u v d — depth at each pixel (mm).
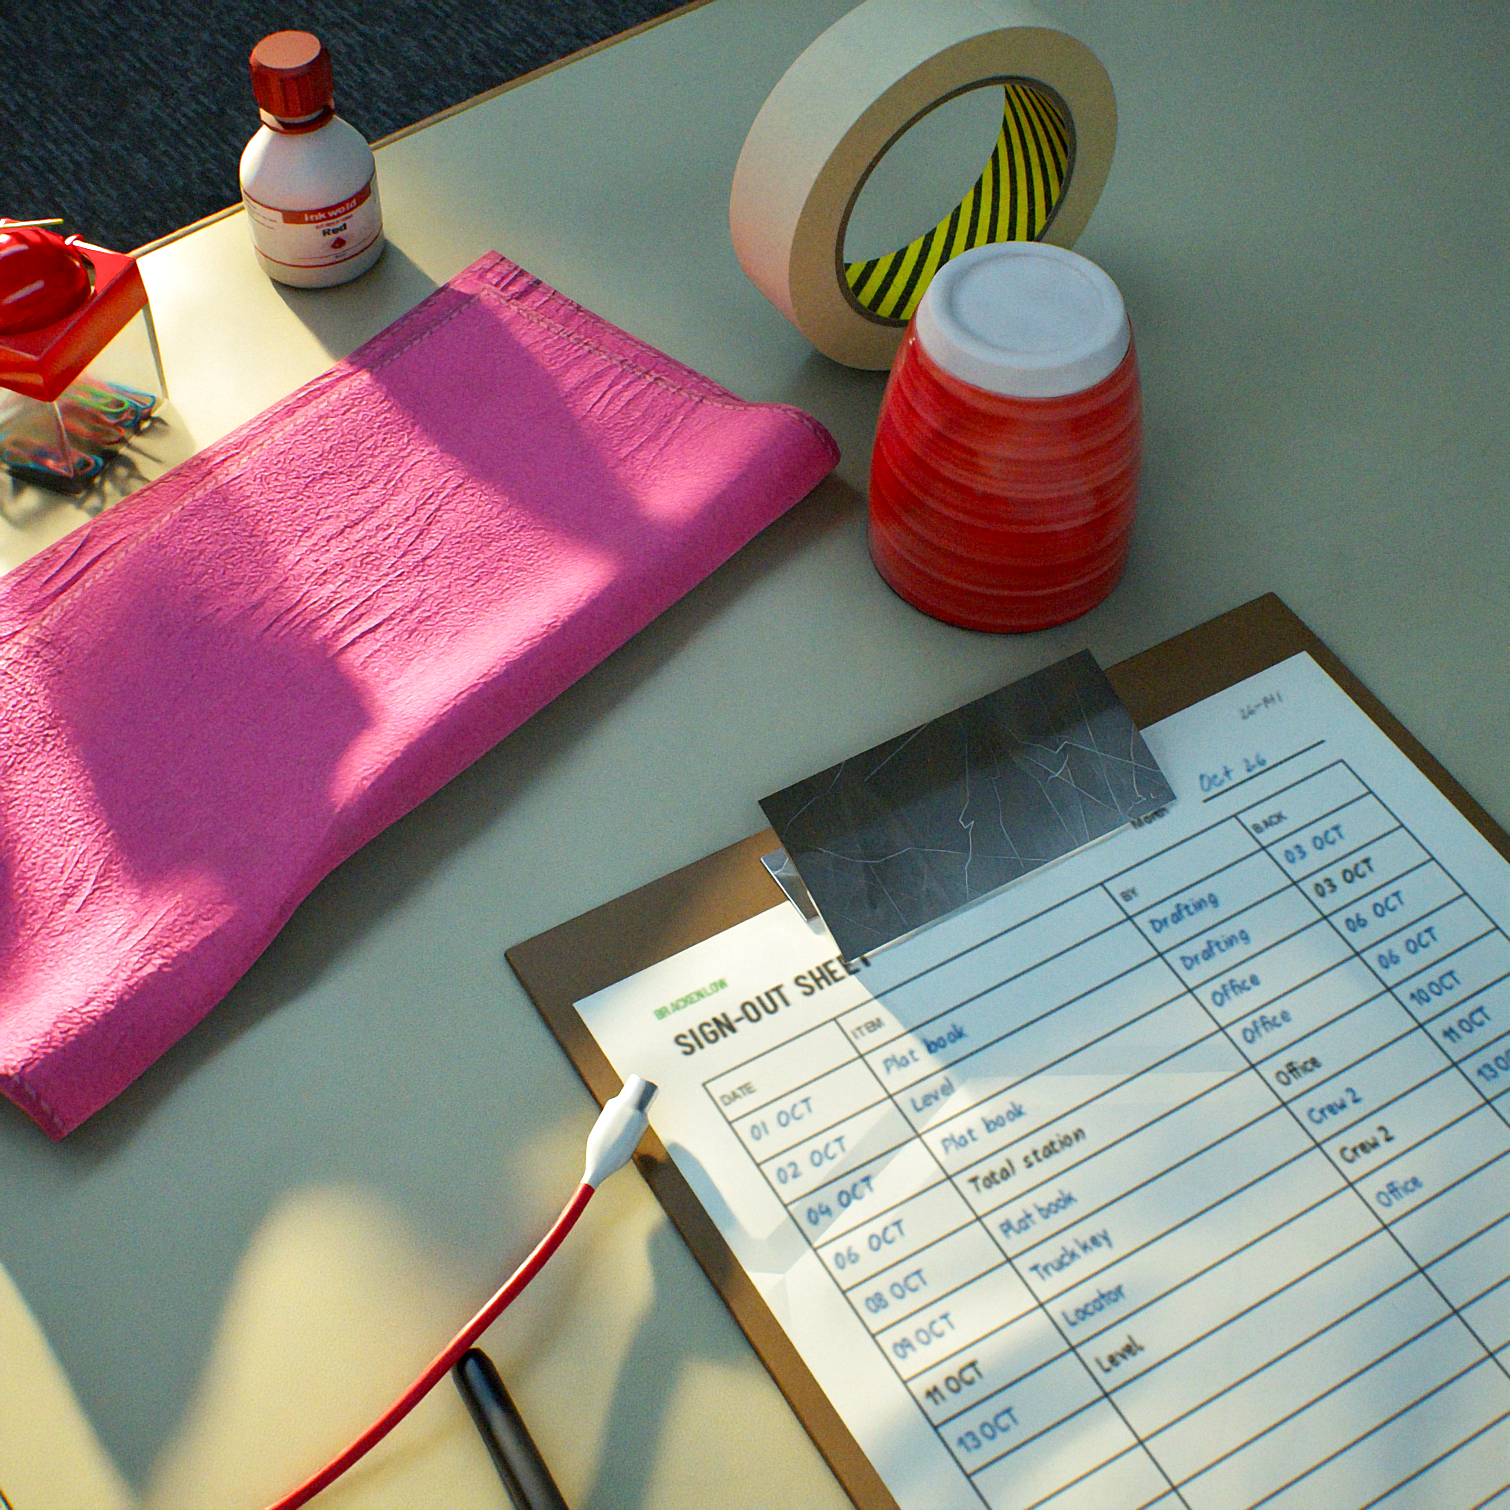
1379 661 612
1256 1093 525
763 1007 539
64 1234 503
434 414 653
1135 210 731
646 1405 480
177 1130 520
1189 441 664
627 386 659
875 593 625
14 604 612
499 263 702
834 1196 508
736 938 551
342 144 677
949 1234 502
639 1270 500
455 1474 470
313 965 549
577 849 571
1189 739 590
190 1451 472
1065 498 581
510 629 594
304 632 602
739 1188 509
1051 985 543
